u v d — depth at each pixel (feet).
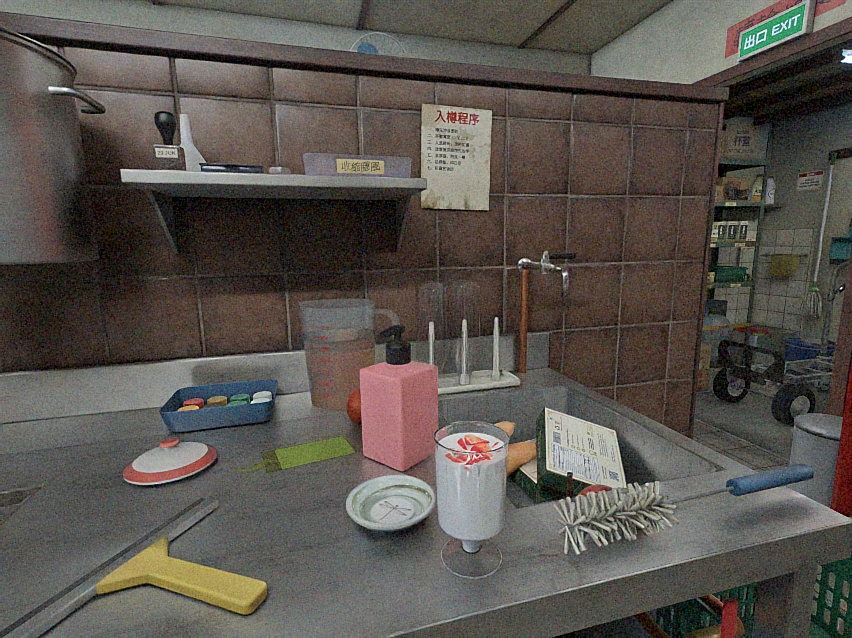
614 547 1.411
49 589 1.285
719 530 1.491
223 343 2.791
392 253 2.992
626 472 2.459
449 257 3.106
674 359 3.801
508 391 2.881
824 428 6.060
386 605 1.198
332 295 2.928
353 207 2.875
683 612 2.531
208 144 2.597
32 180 1.779
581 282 3.432
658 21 9.532
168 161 2.143
